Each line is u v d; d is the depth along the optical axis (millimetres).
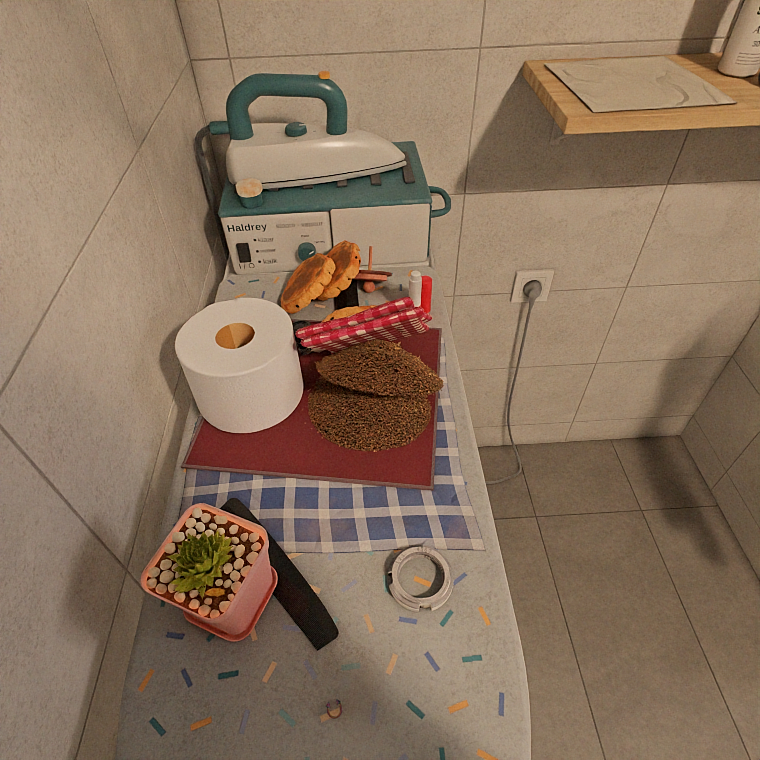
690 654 1251
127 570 541
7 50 394
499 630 463
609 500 1529
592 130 724
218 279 947
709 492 1540
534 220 1090
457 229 1095
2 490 363
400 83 887
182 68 807
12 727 360
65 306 452
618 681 1216
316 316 753
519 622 1308
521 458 1633
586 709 1180
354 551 514
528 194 1047
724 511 1485
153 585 413
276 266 846
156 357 645
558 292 1231
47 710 398
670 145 990
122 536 532
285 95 755
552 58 872
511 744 407
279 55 848
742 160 1019
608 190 1050
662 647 1263
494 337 1325
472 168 1002
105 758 477
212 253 921
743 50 770
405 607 476
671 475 1581
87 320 487
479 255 1145
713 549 1423
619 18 836
